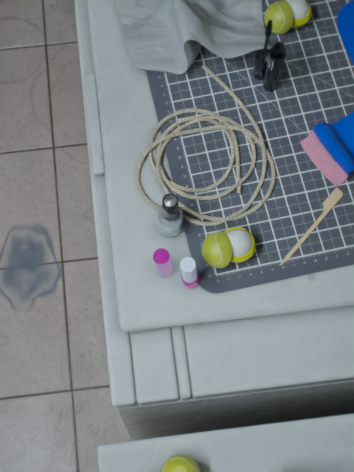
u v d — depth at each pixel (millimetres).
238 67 978
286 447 841
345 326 887
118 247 897
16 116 2025
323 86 967
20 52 2093
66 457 1722
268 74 932
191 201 914
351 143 936
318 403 1048
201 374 869
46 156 1983
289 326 888
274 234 898
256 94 964
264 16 1004
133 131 950
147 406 892
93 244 1899
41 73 2070
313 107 957
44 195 1946
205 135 944
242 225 903
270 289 878
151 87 968
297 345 880
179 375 870
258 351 878
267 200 914
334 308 895
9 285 1862
